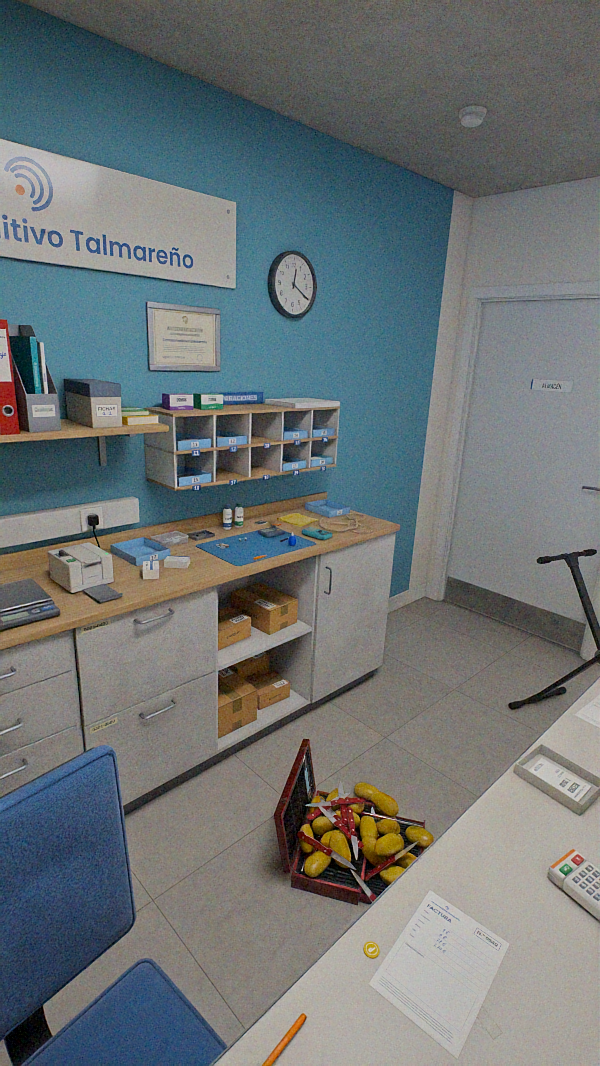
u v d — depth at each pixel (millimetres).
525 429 3381
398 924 954
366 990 853
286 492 2845
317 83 1996
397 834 1908
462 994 853
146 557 2075
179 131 2004
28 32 1626
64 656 1670
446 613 3839
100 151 1840
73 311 1908
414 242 3043
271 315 2496
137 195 1937
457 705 2822
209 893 1788
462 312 3496
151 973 1133
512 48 1715
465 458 3711
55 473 2005
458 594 3945
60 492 2035
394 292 3032
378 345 3051
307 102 2152
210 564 2104
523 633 3607
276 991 1523
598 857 1103
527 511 3466
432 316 3324
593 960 911
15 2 1588
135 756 1958
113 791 1028
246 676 2652
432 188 3033
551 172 2806
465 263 3420
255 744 2474
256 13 1599
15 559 1970
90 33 1735
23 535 1933
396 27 1635
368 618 2771
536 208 3071
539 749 1380
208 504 2518
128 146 1897
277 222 2393
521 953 917
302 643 2575
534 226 3096
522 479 3452
